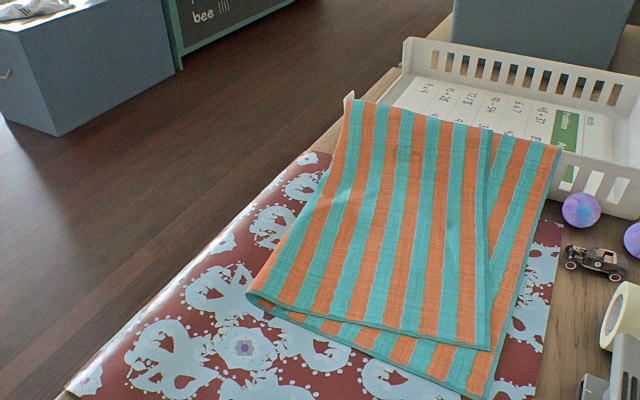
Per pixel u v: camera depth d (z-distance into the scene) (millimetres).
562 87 725
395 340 357
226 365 341
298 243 430
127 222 1617
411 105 654
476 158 489
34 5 2015
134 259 1474
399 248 434
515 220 465
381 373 336
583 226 449
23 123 2172
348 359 344
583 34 679
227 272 406
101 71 2187
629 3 628
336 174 518
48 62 1932
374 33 3157
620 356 266
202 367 339
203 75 2610
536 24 704
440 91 690
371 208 479
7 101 2126
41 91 1943
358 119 530
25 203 1703
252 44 2996
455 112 638
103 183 1800
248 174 1842
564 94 659
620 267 396
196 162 1912
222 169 1871
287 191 497
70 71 2039
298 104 2316
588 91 641
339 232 452
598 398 301
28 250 1505
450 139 496
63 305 1325
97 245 1525
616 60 821
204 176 1833
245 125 2152
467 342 353
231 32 3190
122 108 2303
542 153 462
